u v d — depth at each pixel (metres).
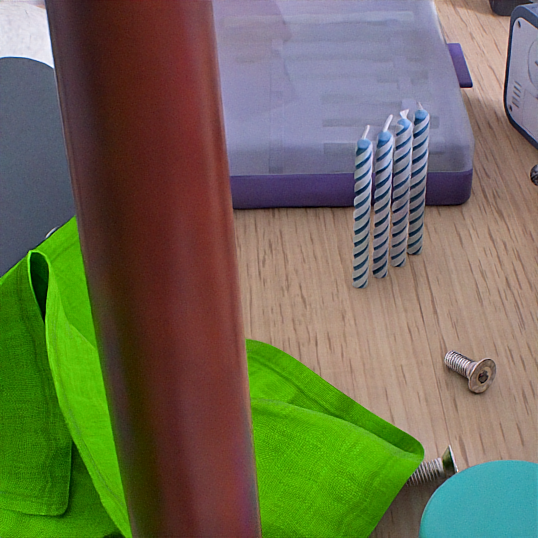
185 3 0.112
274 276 0.374
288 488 0.286
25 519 0.289
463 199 0.398
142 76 0.114
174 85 0.116
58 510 0.292
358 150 0.330
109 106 0.117
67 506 0.294
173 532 0.167
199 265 0.134
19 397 0.319
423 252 0.381
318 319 0.356
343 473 0.286
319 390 0.320
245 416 0.159
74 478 0.305
